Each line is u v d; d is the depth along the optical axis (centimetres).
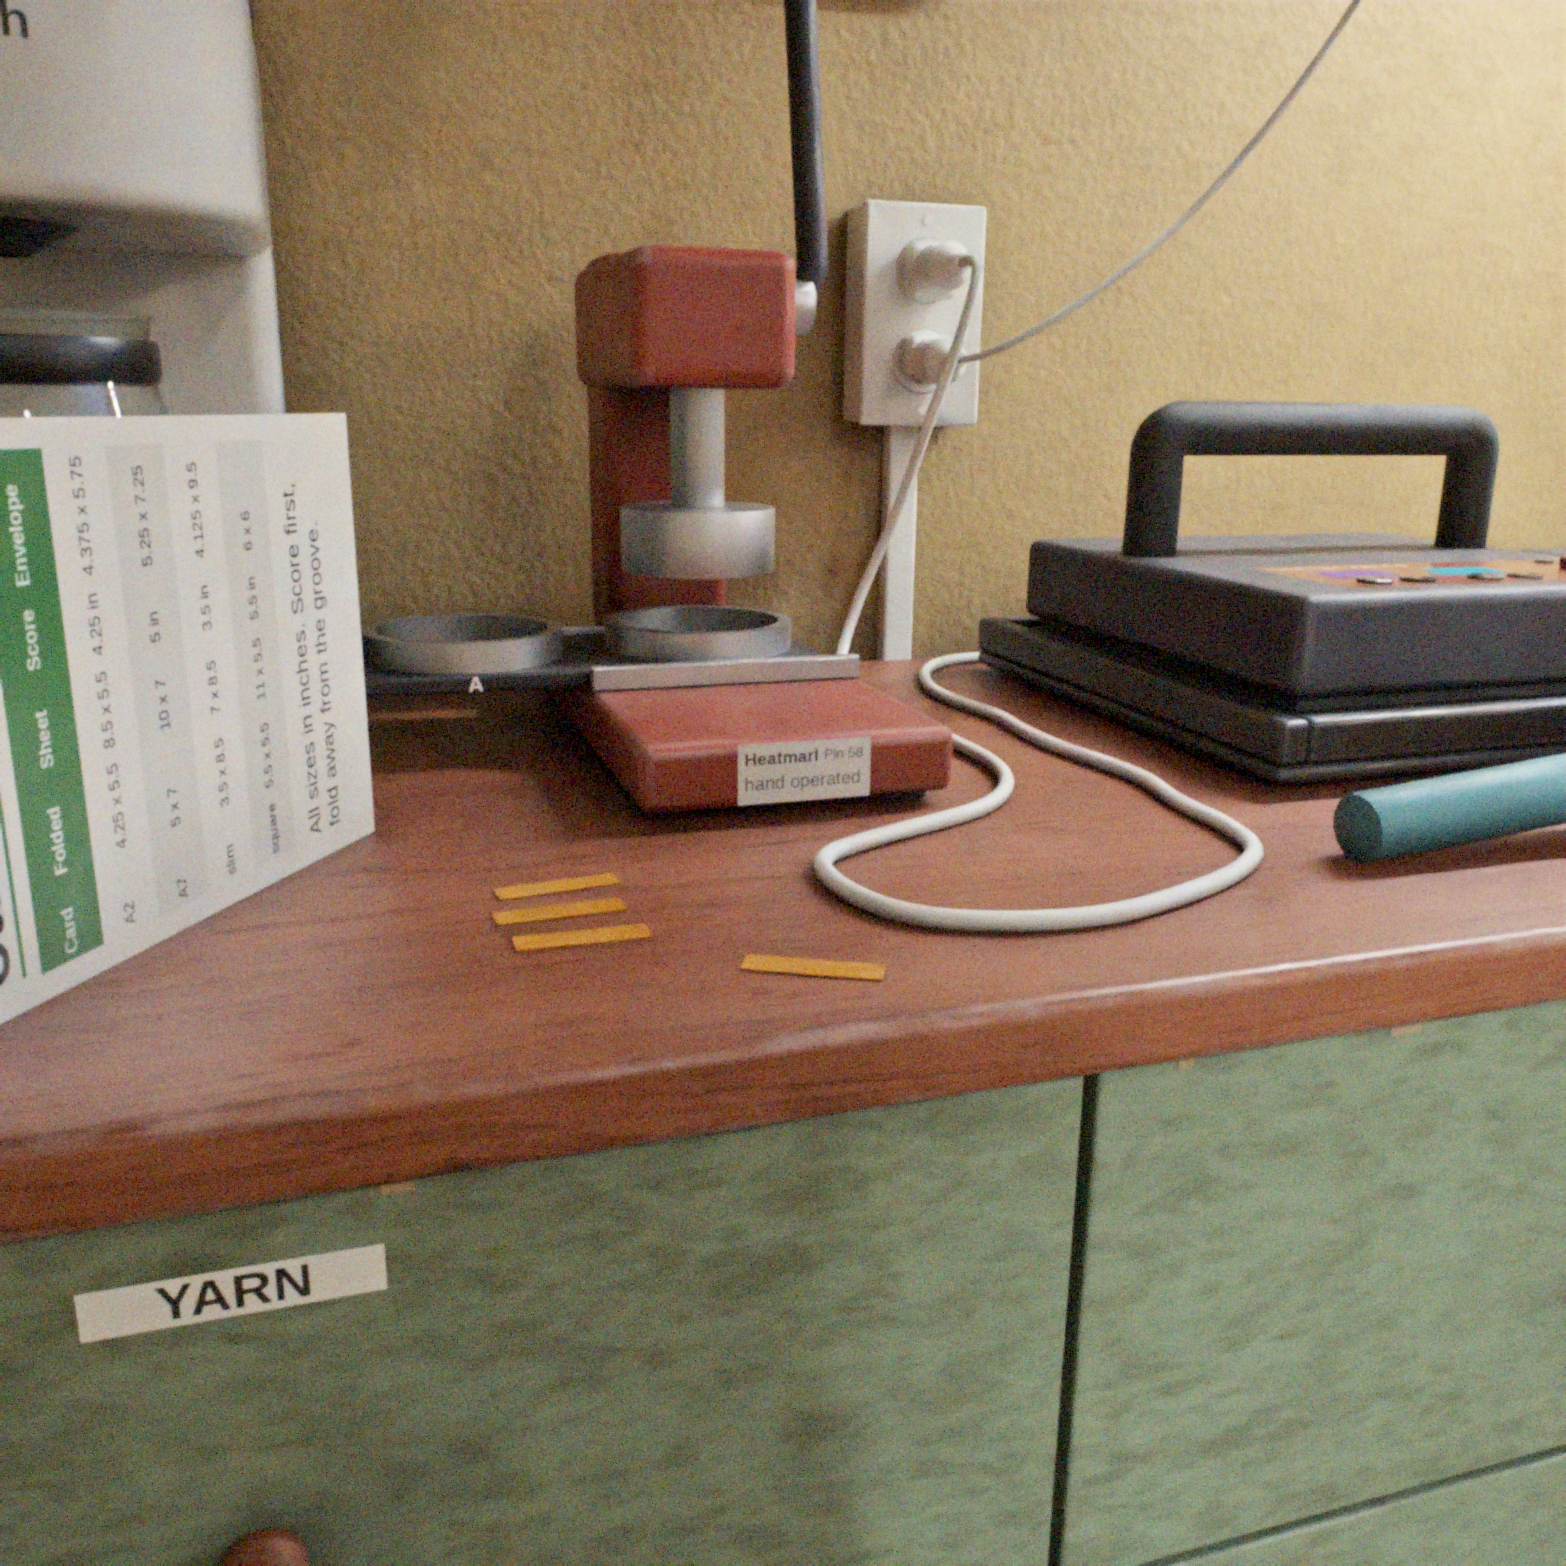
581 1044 32.9
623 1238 34.7
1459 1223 44.3
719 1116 33.3
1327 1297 43.2
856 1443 38.7
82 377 47.2
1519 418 94.4
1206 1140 40.0
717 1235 35.6
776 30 72.9
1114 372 84.0
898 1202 37.1
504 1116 31.5
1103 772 57.6
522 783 54.8
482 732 62.9
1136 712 63.6
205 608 39.3
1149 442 66.2
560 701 64.2
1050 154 79.3
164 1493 32.5
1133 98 80.1
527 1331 34.5
